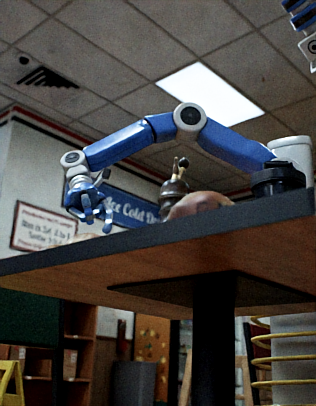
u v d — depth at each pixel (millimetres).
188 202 642
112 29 4183
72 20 4101
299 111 5268
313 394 1261
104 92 5110
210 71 4656
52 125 5684
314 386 1266
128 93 5095
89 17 4057
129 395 5250
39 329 1401
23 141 5337
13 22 4162
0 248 4867
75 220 5628
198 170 6858
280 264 671
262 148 1372
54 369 1421
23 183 5225
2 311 1329
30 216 5189
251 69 4614
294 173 856
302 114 5322
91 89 5070
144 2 3867
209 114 5403
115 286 880
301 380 1240
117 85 4976
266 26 4047
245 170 1420
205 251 625
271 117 5413
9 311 1345
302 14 1518
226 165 6655
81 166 1292
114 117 5584
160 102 5236
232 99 5097
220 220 552
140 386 5182
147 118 1381
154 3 3871
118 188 6246
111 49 4436
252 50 4353
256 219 519
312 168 1511
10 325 1333
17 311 1365
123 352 5742
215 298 858
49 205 5417
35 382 4834
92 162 1335
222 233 549
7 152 5164
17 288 967
